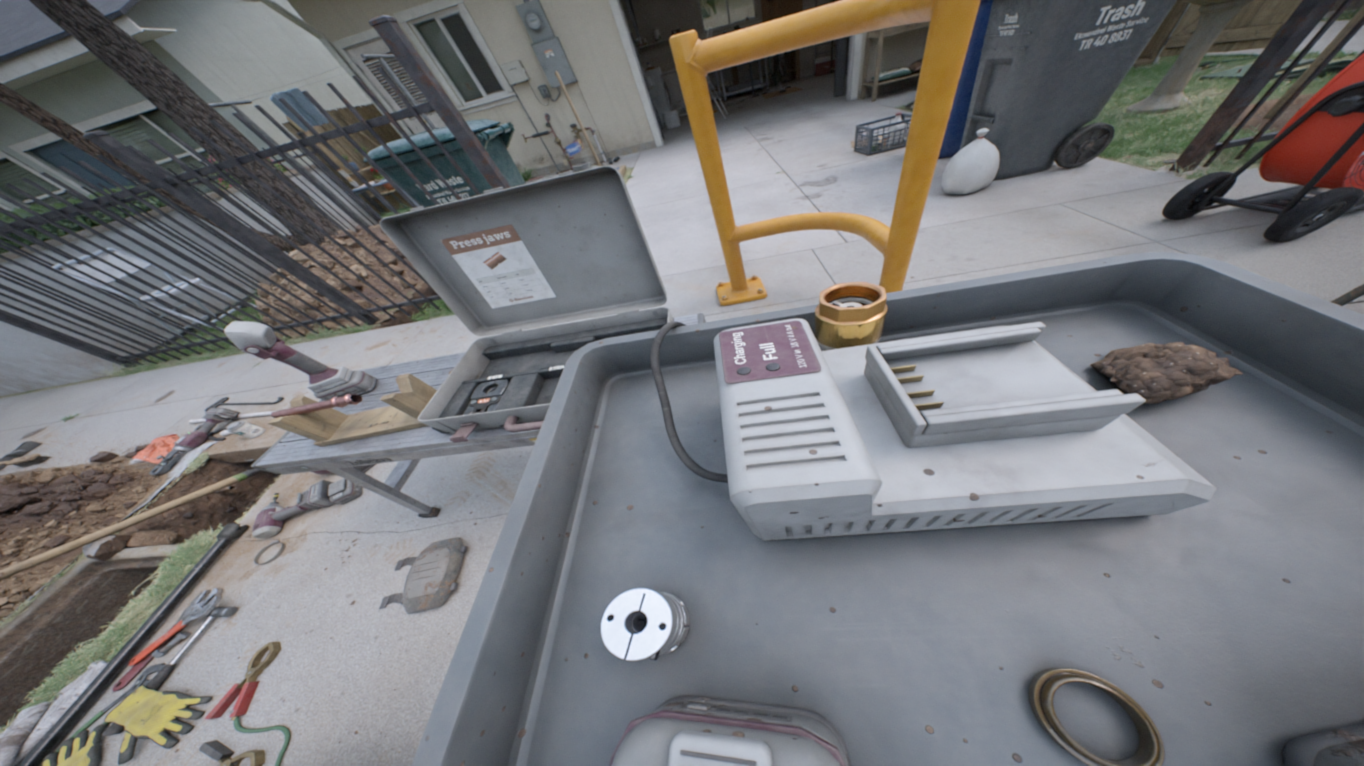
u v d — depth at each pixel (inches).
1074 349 9.90
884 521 6.38
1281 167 51.59
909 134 35.47
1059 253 61.13
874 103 185.50
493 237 30.73
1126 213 65.86
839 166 120.46
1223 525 6.42
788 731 4.57
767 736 4.47
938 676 5.74
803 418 5.95
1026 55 68.29
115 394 101.52
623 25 175.49
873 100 189.44
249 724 33.48
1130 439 5.88
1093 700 5.24
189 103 109.58
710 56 41.13
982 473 5.96
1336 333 7.15
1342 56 101.94
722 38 40.33
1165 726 4.94
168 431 78.95
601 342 12.00
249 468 73.79
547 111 204.33
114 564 54.95
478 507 46.56
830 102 213.93
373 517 48.92
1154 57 133.07
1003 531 7.04
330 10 169.06
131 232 127.10
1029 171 85.63
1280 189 58.93
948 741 5.23
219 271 146.68
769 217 99.69
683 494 9.06
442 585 38.21
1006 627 6.01
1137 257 9.69
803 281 71.25
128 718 34.77
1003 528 7.08
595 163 227.13
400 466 43.31
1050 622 5.94
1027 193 79.35
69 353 110.38
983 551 6.86
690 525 8.42
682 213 117.59
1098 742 4.95
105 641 42.90
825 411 5.91
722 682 6.23
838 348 9.53
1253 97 62.41
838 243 80.09
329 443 31.88
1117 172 78.06
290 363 33.27
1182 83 95.61
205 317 139.99
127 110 213.81
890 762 5.19
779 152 150.71
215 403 83.38
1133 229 61.88
